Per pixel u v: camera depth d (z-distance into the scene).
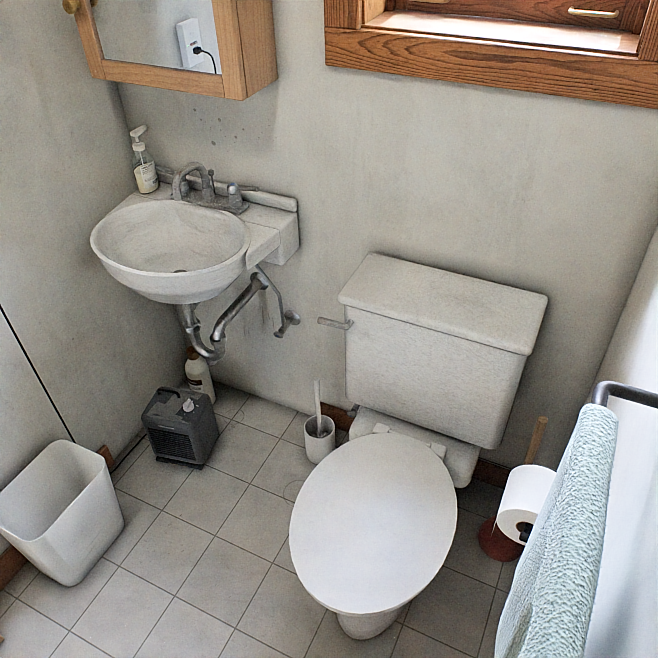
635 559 0.561
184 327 1.620
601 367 1.345
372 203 1.395
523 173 1.184
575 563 0.460
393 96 1.206
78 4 1.223
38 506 1.629
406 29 1.109
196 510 1.796
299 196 1.480
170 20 1.164
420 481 1.349
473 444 1.478
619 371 1.043
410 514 1.285
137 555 1.690
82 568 1.612
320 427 1.850
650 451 0.633
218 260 1.548
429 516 1.281
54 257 1.490
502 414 1.347
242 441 1.991
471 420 1.401
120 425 1.930
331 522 1.276
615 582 0.611
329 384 1.909
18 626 1.545
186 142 1.536
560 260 1.267
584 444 0.548
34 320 1.486
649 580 0.496
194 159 1.561
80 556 1.584
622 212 1.144
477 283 1.353
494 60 1.058
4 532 1.442
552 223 1.223
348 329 1.362
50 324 1.538
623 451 0.784
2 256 1.350
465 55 1.075
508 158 1.179
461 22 1.135
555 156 1.135
